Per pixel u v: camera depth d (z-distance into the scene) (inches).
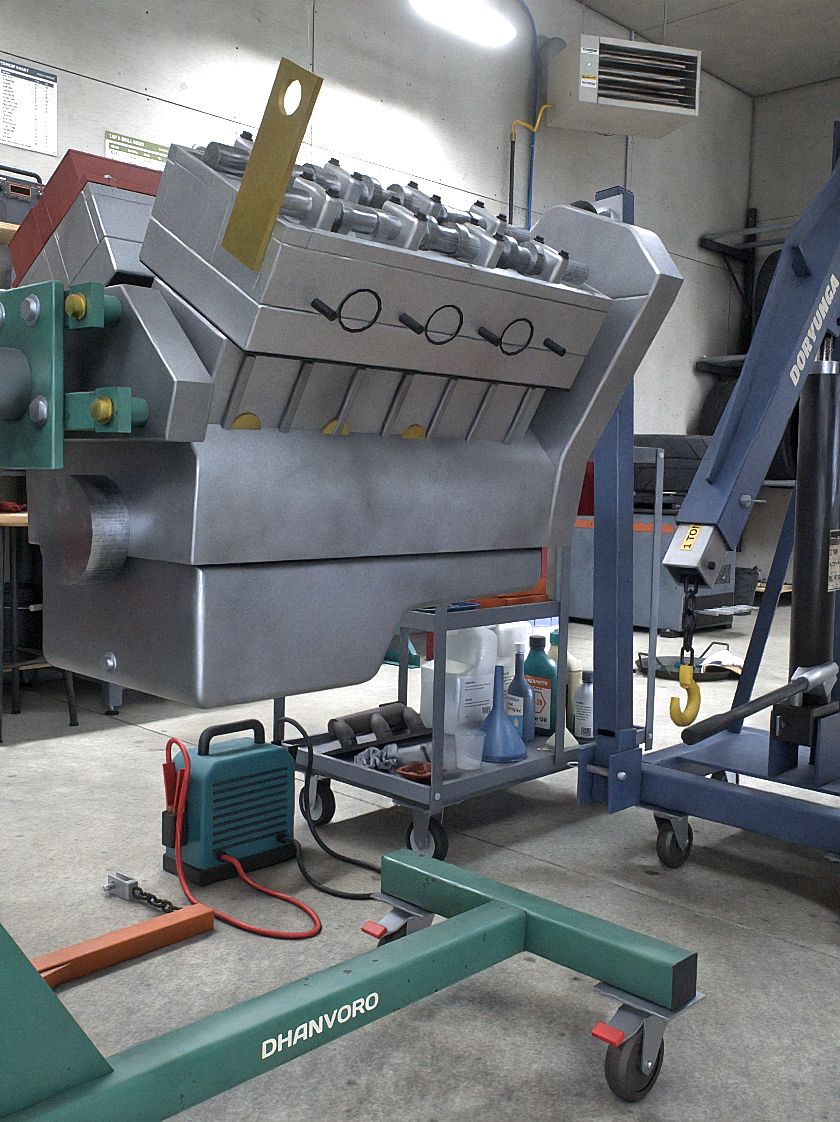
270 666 40.01
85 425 35.98
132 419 35.30
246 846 84.29
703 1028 62.28
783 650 202.19
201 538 37.15
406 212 38.58
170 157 38.09
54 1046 40.93
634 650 197.91
